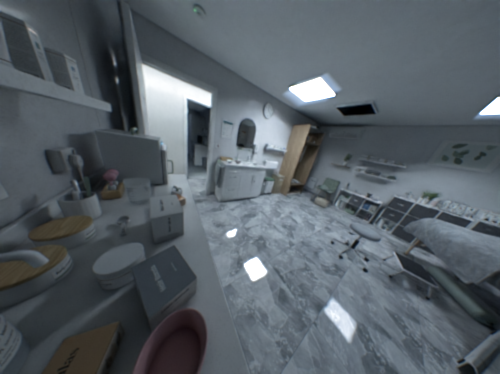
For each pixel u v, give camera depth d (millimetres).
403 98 1723
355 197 3128
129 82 1432
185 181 990
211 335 255
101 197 594
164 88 2420
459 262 1295
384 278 1515
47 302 252
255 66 1726
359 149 3249
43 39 451
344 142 3523
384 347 915
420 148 2453
